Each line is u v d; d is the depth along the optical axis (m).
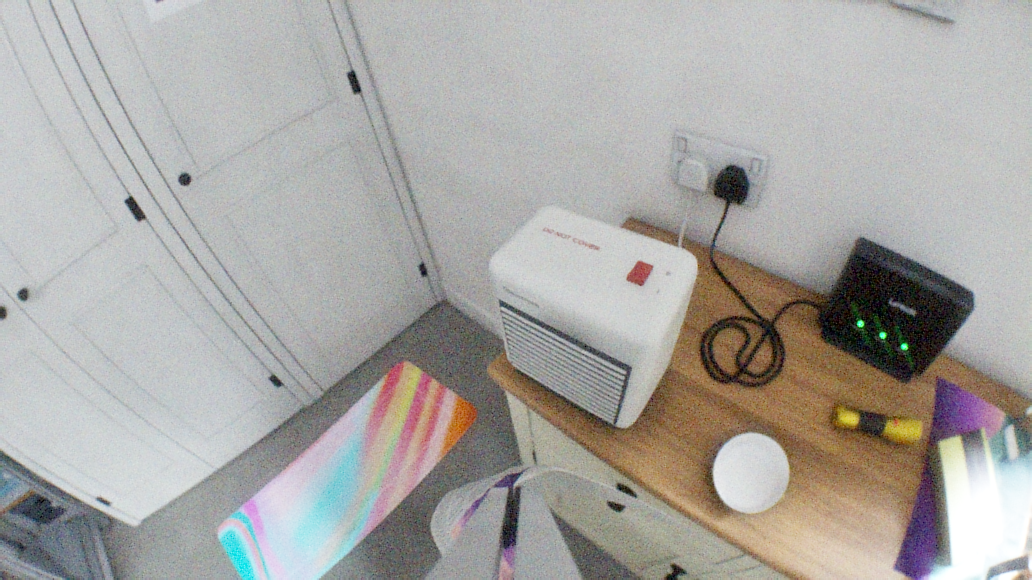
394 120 1.201
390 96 1.138
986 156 0.147
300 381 1.364
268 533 1.016
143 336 0.953
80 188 0.752
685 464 0.339
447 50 0.835
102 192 0.791
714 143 0.476
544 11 0.593
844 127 0.312
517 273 0.374
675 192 0.584
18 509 0.820
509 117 0.809
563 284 0.344
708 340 0.449
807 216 0.404
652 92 0.526
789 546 0.211
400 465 1.156
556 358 0.392
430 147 1.127
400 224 1.428
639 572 0.627
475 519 0.103
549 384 0.443
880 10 0.212
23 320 0.707
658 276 0.316
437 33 0.827
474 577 0.070
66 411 0.825
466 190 1.105
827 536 0.193
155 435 1.044
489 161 0.949
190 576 0.886
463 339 1.520
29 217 0.679
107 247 0.833
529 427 0.584
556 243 0.386
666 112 0.524
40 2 0.554
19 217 0.660
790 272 0.460
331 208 1.230
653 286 0.310
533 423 0.558
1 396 0.675
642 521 0.443
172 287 0.978
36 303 0.728
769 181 0.436
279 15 0.933
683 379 0.422
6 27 0.520
